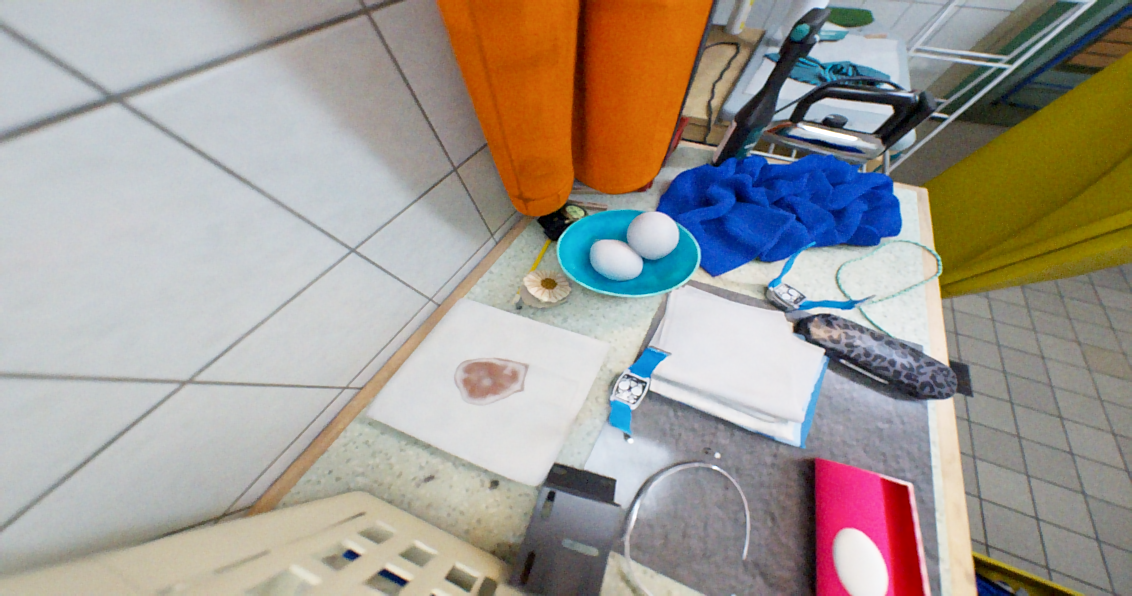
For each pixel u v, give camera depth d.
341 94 0.200
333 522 0.225
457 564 0.234
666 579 0.259
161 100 0.139
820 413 0.331
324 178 0.215
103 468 0.182
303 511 0.224
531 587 0.221
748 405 0.310
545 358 0.346
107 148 0.132
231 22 0.146
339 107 0.203
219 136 0.160
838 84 0.522
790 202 0.452
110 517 0.197
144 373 0.178
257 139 0.174
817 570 0.247
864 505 0.246
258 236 0.196
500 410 0.315
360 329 0.312
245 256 0.195
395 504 0.288
